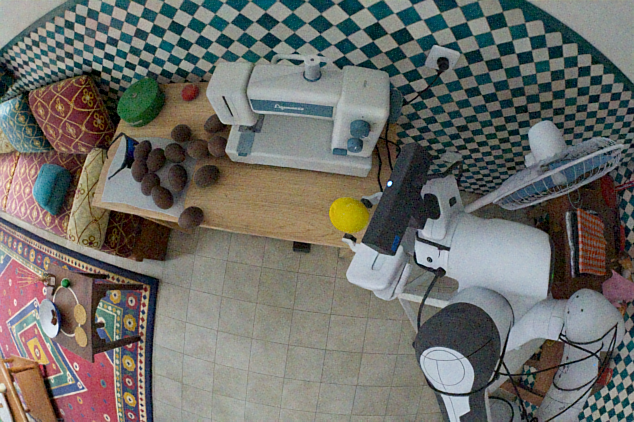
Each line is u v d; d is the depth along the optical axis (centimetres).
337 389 124.6
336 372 127.0
